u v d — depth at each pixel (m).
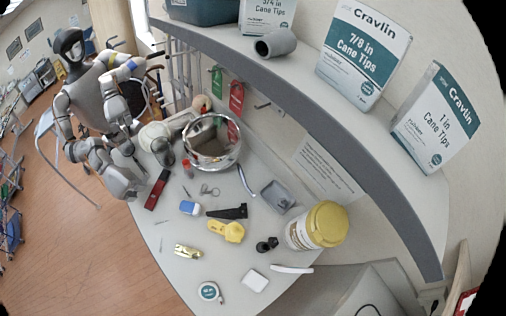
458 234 0.089
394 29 0.072
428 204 0.098
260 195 0.522
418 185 0.110
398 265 0.253
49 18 1.115
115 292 0.826
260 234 0.473
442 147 0.085
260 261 0.430
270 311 0.557
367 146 0.127
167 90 1.046
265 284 0.382
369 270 0.337
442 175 0.124
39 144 1.414
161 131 0.548
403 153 0.131
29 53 1.217
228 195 0.531
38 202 1.007
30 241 0.721
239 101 0.496
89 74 0.406
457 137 0.062
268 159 0.574
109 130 0.632
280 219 0.501
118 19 1.175
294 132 0.429
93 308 0.669
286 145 0.484
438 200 0.101
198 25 0.254
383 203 0.109
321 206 0.326
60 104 0.328
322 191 0.443
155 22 0.305
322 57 0.163
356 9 0.091
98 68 0.437
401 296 0.235
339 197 0.394
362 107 0.151
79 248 0.934
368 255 0.368
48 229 0.906
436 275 0.051
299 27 0.248
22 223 0.768
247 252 0.442
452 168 0.110
